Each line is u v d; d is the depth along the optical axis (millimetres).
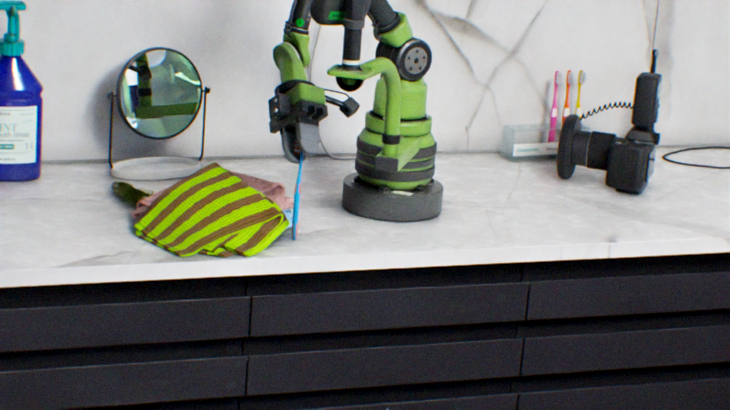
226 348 3214
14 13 3346
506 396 3399
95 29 3560
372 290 3246
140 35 3593
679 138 4077
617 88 3990
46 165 3582
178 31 3617
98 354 3135
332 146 3796
